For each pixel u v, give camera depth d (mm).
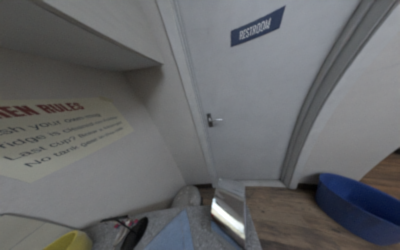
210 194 1118
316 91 635
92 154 406
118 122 497
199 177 1091
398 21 477
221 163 1070
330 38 551
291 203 968
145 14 467
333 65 571
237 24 517
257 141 888
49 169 338
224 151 973
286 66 596
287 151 926
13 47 329
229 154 992
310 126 703
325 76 598
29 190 320
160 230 304
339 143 762
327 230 852
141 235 306
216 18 510
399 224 787
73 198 370
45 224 334
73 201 371
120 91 539
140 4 457
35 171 324
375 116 660
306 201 978
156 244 284
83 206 388
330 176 901
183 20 518
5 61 330
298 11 506
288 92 665
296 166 894
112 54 345
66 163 359
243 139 884
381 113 652
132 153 542
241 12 501
